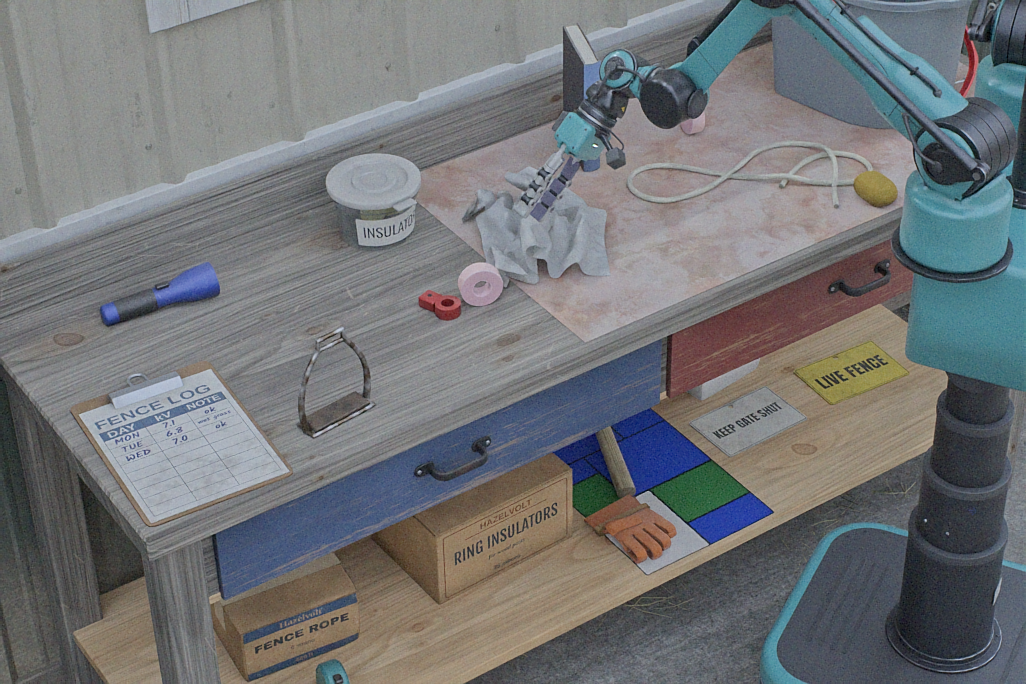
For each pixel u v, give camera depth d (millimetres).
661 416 4177
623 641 3994
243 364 3287
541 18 3803
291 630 3596
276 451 3109
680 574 4139
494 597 3772
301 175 3586
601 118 3288
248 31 3450
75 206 3425
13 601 3764
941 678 3571
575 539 3892
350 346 3125
